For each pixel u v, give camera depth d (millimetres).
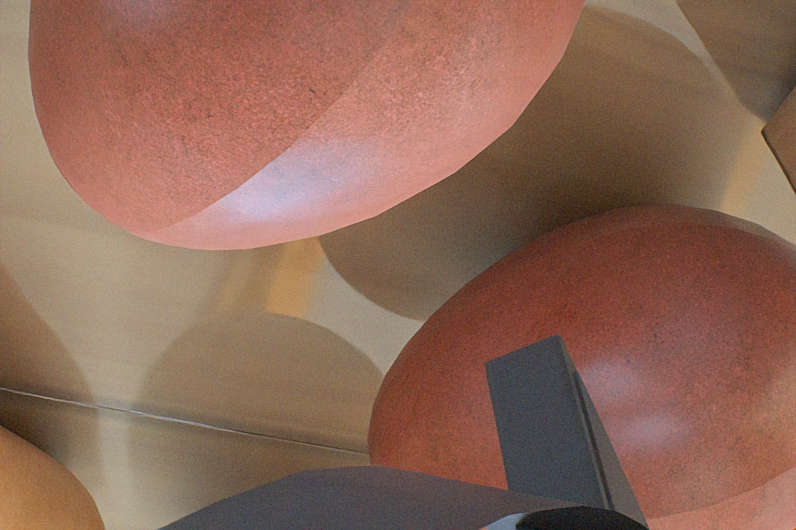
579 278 207
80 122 156
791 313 204
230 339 242
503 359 73
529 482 65
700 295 201
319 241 232
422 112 146
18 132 208
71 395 244
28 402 243
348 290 240
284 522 50
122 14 143
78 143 159
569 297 205
